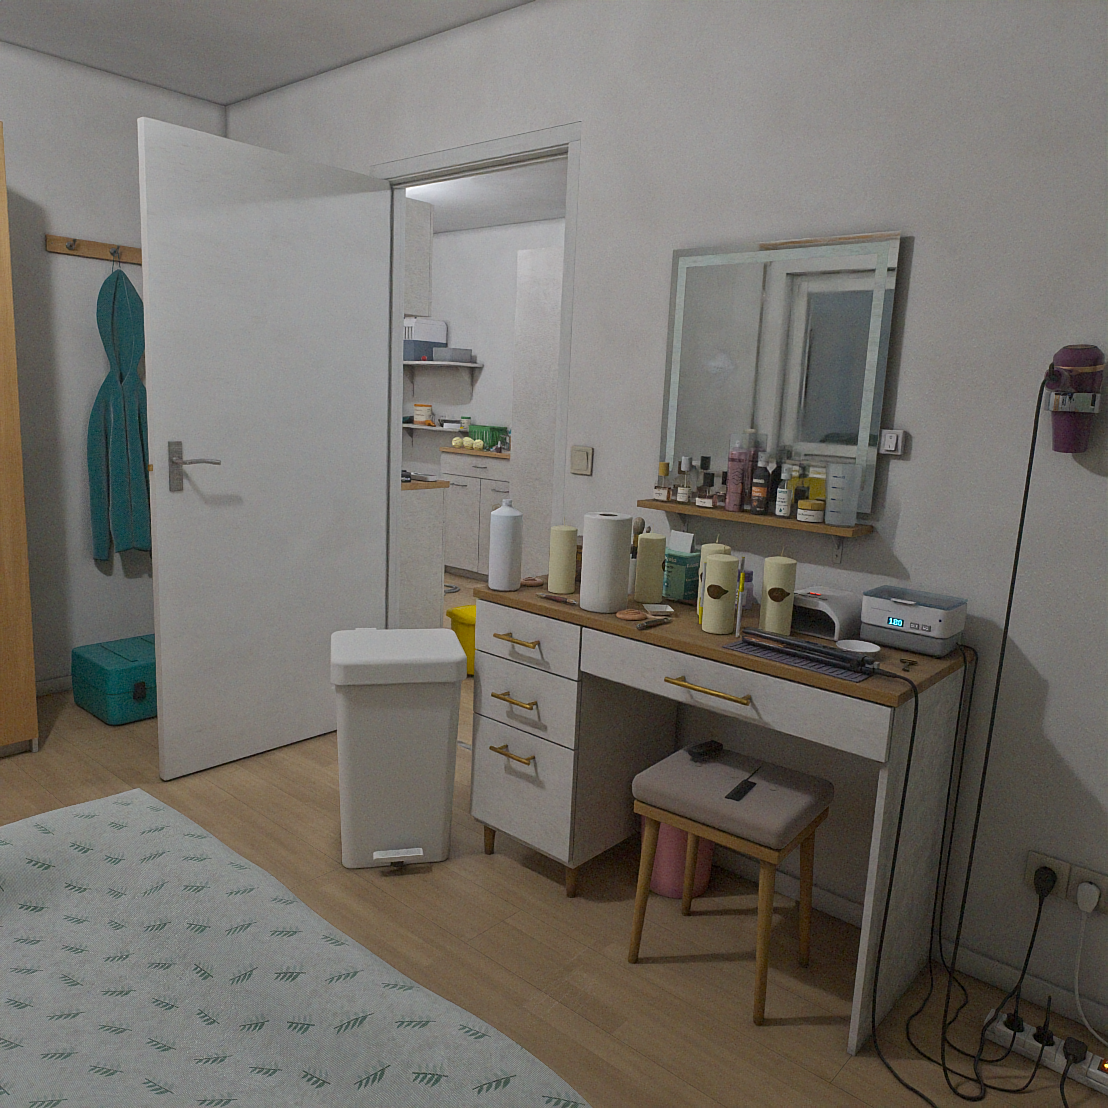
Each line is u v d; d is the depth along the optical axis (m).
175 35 2.980
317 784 2.853
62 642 3.559
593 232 2.537
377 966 0.955
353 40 2.953
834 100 2.046
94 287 3.452
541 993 1.907
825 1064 1.739
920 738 1.778
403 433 7.014
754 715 1.815
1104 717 1.811
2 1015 0.948
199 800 2.708
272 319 2.851
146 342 2.592
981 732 1.973
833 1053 1.770
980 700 1.968
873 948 1.751
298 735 3.166
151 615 3.818
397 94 3.021
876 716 1.645
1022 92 1.795
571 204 2.579
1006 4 1.798
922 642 1.865
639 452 2.508
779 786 1.920
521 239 5.995
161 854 1.165
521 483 5.408
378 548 3.312
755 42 2.158
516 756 2.233
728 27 2.201
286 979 0.945
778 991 1.949
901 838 1.782
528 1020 1.823
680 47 2.294
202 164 2.609
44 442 3.400
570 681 2.140
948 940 2.069
